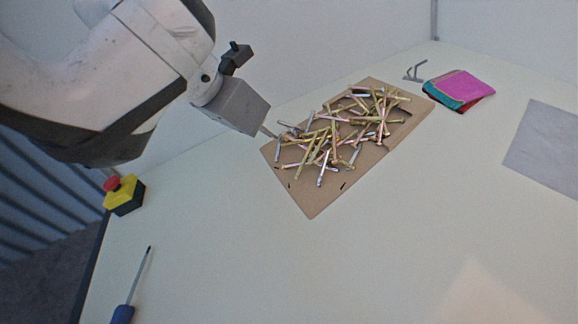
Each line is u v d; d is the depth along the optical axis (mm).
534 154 371
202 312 144
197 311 143
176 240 222
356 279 217
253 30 462
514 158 371
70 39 171
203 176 352
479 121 479
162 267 177
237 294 178
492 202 301
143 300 128
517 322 144
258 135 474
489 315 160
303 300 187
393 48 839
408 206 314
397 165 391
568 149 363
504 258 219
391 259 241
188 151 413
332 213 307
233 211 293
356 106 565
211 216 277
